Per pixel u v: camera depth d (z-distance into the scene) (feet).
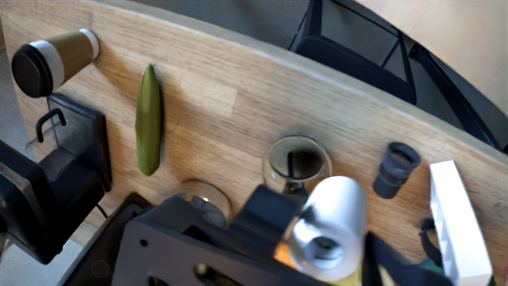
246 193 1.348
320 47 1.648
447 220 0.763
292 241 0.513
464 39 1.103
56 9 1.003
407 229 1.224
